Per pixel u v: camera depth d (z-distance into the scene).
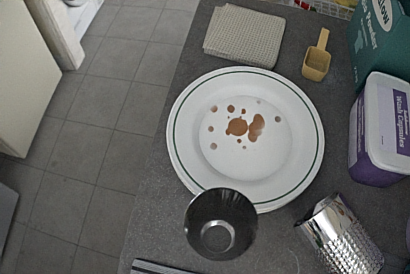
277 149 0.537
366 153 0.466
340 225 0.401
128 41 1.869
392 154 0.445
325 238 0.405
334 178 0.538
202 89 0.572
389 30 0.455
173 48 1.837
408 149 0.448
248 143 0.542
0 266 1.270
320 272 0.467
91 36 1.899
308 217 0.494
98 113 1.647
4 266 1.272
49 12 1.349
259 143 0.542
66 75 1.765
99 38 1.888
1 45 1.122
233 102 0.577
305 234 0.424
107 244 1.352
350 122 0.574
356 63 0.615
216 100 0.575
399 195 0.520
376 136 0.459
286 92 0.570
